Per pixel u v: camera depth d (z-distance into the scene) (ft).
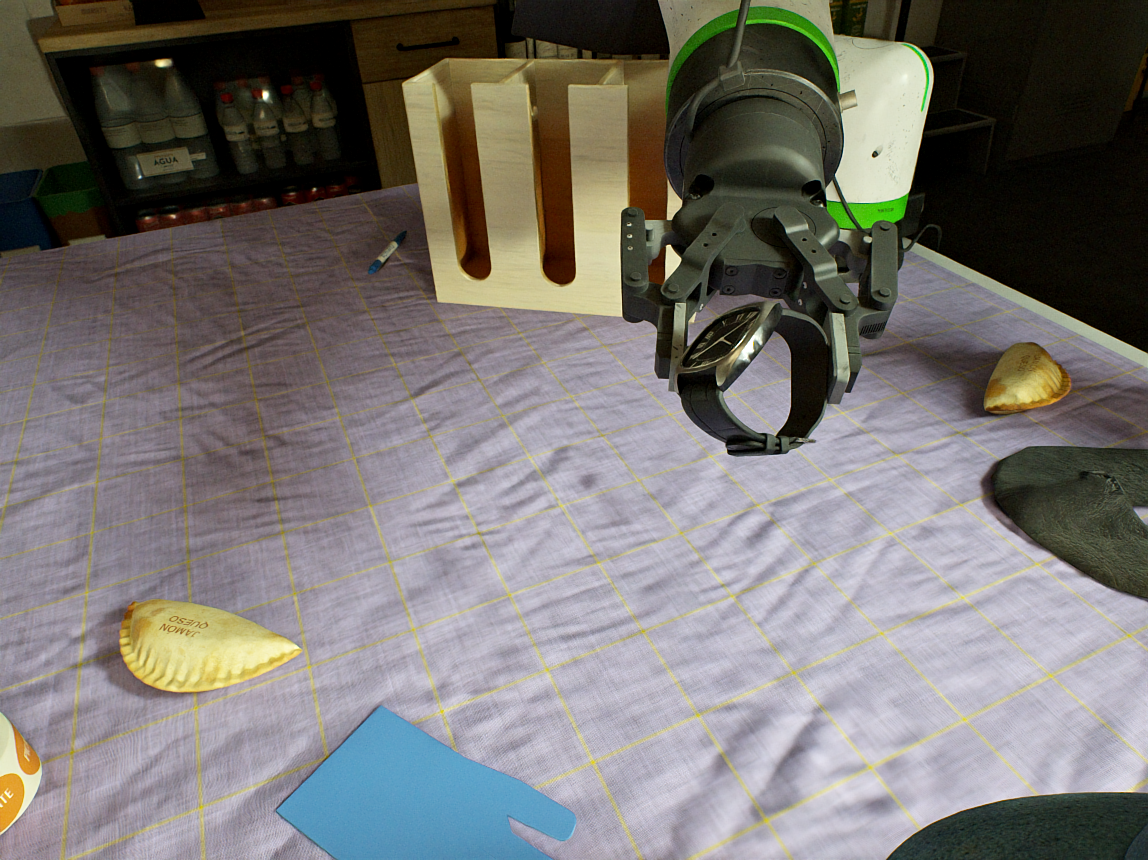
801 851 1.356
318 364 2.755
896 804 1.415
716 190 1.317
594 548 1.968
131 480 2.269
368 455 2.318
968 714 1.553
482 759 1.519
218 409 2.551
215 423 2.486
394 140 7.587
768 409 2.421
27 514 2.167
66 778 1.524
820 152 1.354
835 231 1.265
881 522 2.000
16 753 1.459
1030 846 0.844
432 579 1.906
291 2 7.204
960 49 10.685
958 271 3.152
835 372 1.081
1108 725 1.522
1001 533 1.950
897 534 1.963
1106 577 1.794
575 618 1.790
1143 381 2.457
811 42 1.420
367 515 2.104
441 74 2.853
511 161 2.685
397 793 1.463
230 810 1.458
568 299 2.952
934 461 2.186
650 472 2.199
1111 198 9.740
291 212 3.988
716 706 1.591
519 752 1.528
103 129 6.922
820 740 1.522
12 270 3.540
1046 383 2.322
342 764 1.515
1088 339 2.673
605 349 2.755
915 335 2.743
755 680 1.637
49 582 1.953
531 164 2.674
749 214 1.289
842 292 1.168
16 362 2.858
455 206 3.111
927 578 1.842
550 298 2.969
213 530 2.082
